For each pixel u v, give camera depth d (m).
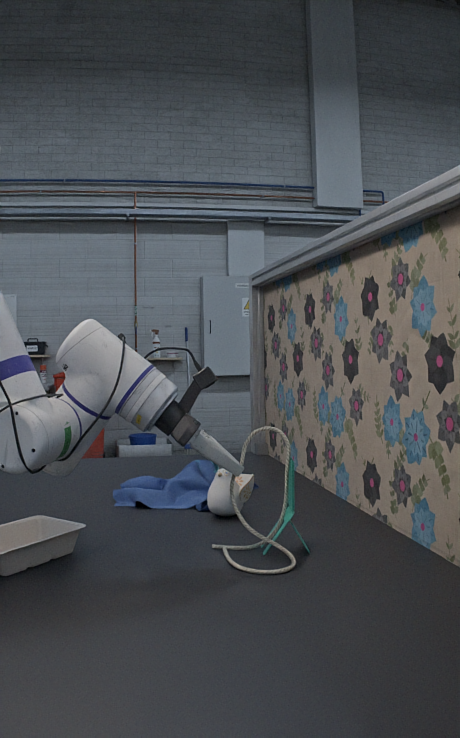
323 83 6.808
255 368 2.029
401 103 7.174
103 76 6.477
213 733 0.498
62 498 1.402
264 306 2.024
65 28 6.391
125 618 0.746
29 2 6.308
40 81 6.342
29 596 0.809
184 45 6.654
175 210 6.371
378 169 7.103
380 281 1.172
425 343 1.007
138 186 6.554
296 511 1.273
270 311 1.952
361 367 1.267
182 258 6.645
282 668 0.615
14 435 0.846
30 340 6.327
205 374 0.968
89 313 6.449
